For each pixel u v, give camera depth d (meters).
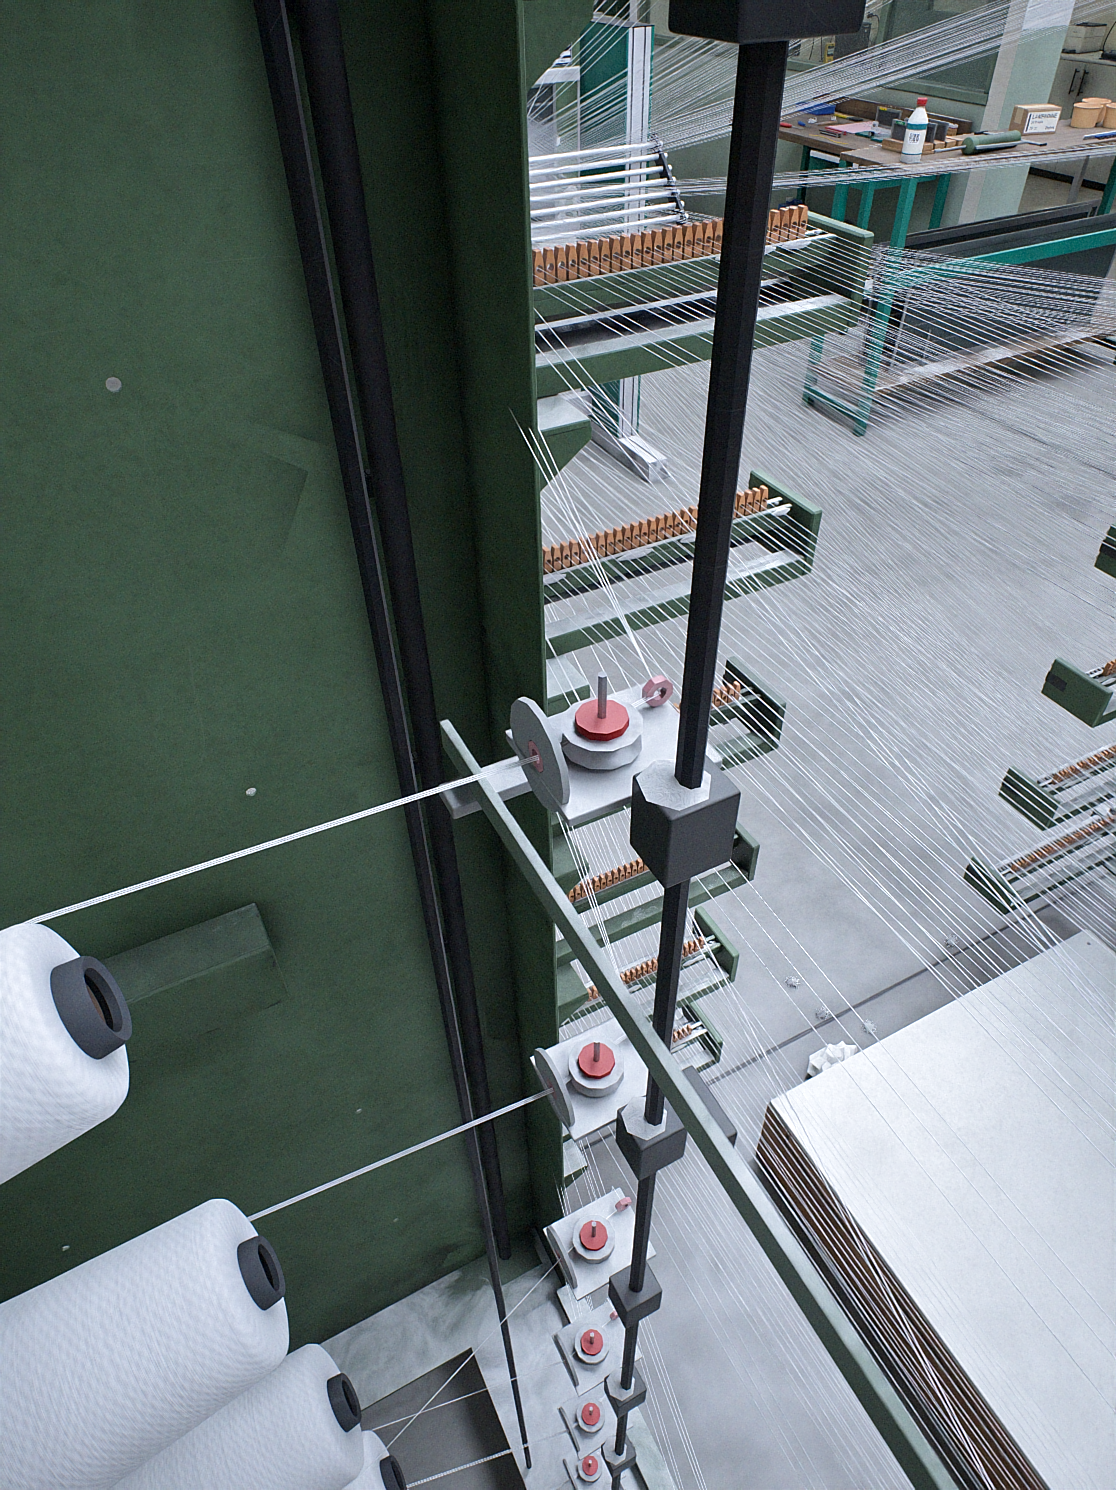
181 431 0.580
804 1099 1.686
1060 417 4.265
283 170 0.523
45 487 0.564
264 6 0.241
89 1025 0.327
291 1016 0.973
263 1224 1.198
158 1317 0.472
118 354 0.540
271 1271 0.534
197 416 0.579
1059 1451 1.302
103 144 0.480
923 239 4.000
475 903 1.002
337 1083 1.085
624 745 0.370
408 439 0.652
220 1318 0.474
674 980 0.434
